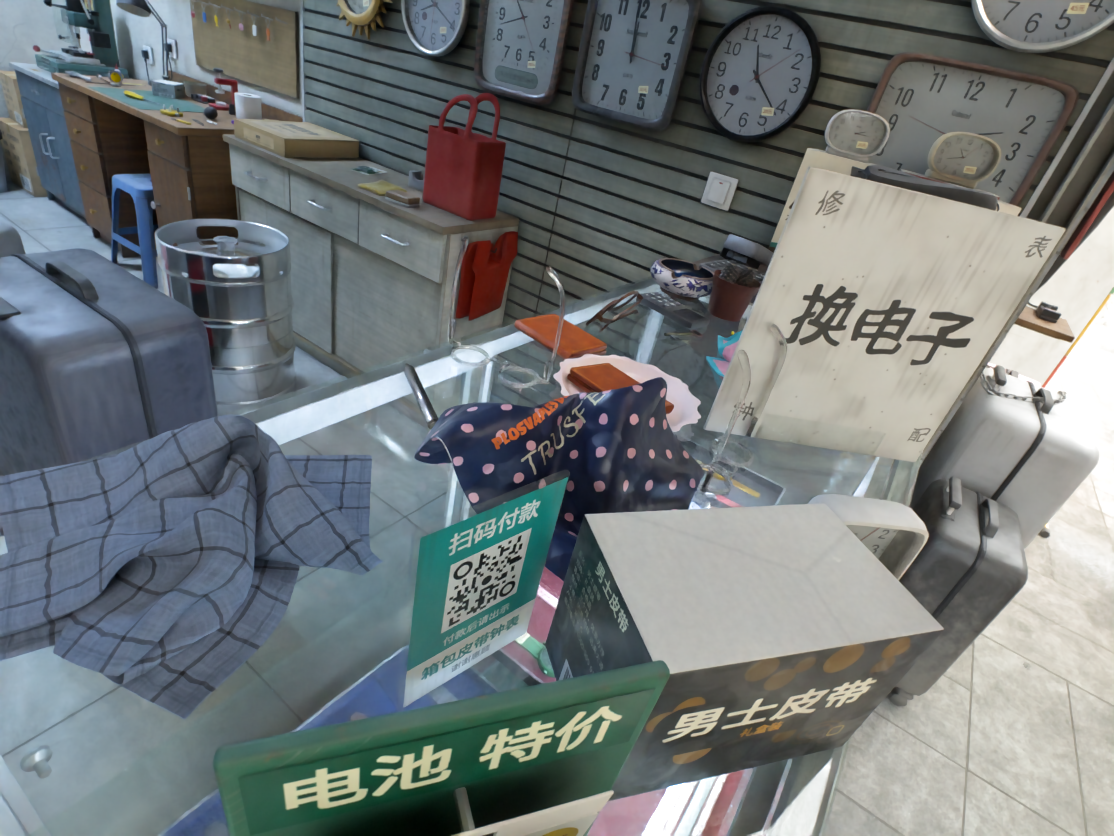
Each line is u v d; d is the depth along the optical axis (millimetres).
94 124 2665
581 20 1685
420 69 2075
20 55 3413
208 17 2731
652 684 169
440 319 1956
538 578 346
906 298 571
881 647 286
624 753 192
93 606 324
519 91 1830
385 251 1972
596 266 1939
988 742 1541
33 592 326
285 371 2142
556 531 448
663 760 290
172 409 1127
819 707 308
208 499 395
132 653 297
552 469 507
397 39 2088
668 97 1574
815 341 594
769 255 1308
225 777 128
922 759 1460
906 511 430
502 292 2072
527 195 1999
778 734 314
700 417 659
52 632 316
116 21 3245
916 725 1544
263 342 1990
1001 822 1356
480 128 2015
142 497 385
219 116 2557
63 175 3185
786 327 584
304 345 2553
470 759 159
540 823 166
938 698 1636
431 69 2048
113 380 1008
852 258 547
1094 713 1700
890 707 1578
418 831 175
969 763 1476
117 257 2993
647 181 1739
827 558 326
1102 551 2490
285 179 2154
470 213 1871
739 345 593
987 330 594
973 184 1185
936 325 589
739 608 280
